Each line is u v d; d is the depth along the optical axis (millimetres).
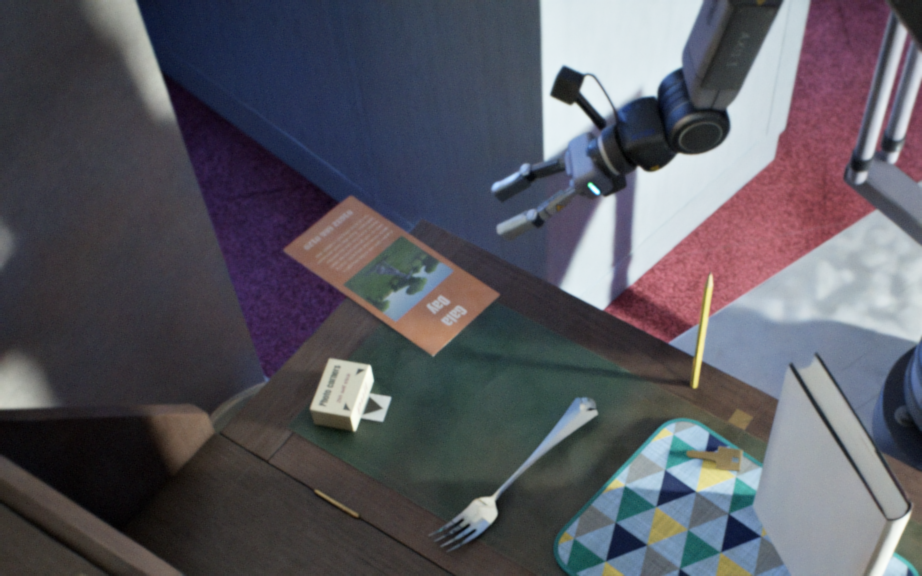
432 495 1168
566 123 1749
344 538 1146
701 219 2310
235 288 2243
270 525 1153
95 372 1577
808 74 2518
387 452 1192
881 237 1523
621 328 1267
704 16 1054
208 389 1806
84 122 1364
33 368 1479
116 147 1422
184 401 1770
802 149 2414
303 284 2247
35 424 982
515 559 1134
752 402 1221
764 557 1131
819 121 2451
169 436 1143
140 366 1648
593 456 1189
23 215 1353
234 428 1206
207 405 1823
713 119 1123
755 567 1126
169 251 1587
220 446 1196
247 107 2337
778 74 2178
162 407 1138
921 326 1455
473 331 1264
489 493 1169
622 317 2209
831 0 2630
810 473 1001
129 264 1535
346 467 1184
